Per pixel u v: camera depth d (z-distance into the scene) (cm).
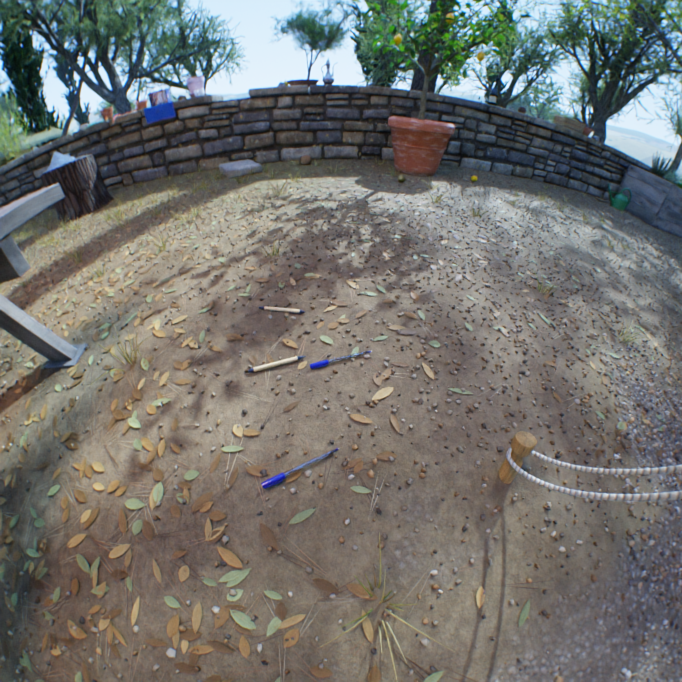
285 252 98.6
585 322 75.7
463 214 136.0
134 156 202.7
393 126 173.5
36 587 25.0
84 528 34.7
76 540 33.0
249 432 50.7
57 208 153.0
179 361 62.1
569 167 241.4
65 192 146.0
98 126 167.3
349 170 201.4
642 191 216.0
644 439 46.2
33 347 55.7
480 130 219.5
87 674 18.3
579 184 257.2
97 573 30.0
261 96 187.0
